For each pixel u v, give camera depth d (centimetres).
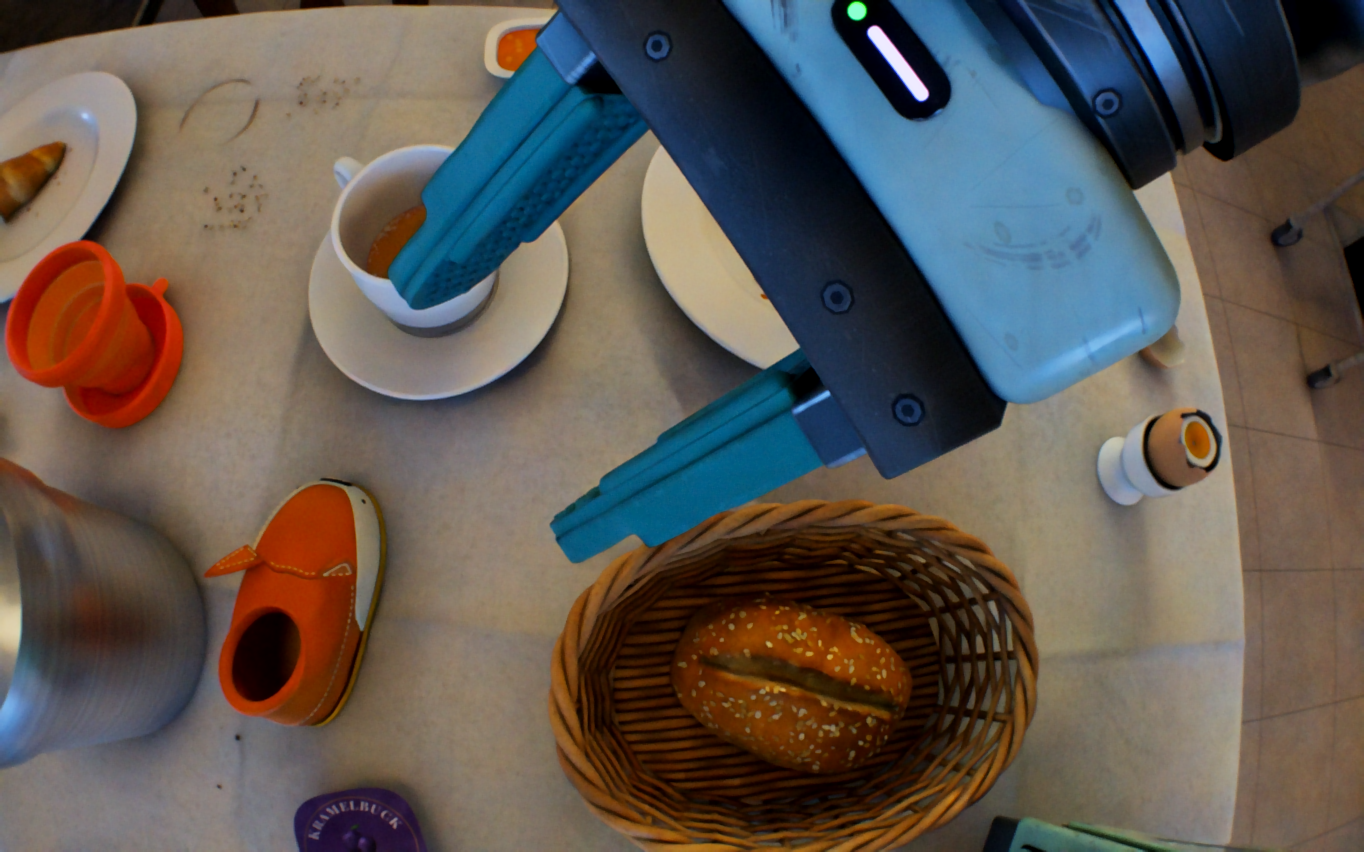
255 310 36.4
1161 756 35.4
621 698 32.5
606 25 9.5
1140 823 34.0
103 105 37.2
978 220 8.0
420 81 42.0
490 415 36.5
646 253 40.1
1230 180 156.4
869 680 29.7
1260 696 115.4
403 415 35.9
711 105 9.2
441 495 35.1
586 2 9.4
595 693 30.8
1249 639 118.7
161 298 34.1
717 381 38.4
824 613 31.5
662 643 33.5
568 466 36.2
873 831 27.2
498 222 13.5
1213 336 138.5
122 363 31.1
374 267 34.4
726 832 28.3
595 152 14.0
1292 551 126.1
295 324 36.5
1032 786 34.2
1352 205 168.7
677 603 34.1
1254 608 120.8
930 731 33.3
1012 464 39.3
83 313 31.8
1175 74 6.2
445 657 32.9
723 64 8.9
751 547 32.4
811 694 28.9
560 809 31.5
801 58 8.3
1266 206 156.7
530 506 35.5
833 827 28.9
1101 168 7.2
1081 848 21.3
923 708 34.0
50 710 18.3
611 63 9.7
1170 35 6.0
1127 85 6.4
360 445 35.2
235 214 37.9
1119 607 37.7
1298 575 124.6
